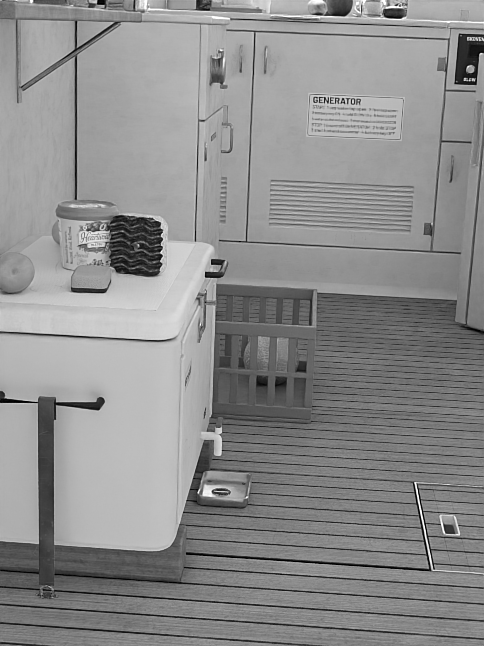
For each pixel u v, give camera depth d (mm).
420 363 3190
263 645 1708
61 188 2869
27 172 2523
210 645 1702
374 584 1910
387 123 3853
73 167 2997
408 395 2906
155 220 1956
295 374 2635
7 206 2374
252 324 2611
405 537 2091
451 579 1938
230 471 2366
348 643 1723
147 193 3013
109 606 1803
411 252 3964
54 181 2788
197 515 2148
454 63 3787
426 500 2266
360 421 2699
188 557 1978
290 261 4002
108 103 2958
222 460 2423
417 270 3978
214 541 2043
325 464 2425
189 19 2884
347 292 3998
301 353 3240
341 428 2647
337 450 2508
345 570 1955
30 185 2556
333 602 1844
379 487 2315
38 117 2593
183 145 2973
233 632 1741
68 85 2882
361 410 2777
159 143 2976
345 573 1944
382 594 1877
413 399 2876
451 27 3748
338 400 2844
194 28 2893
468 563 2005
